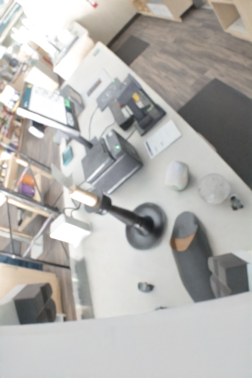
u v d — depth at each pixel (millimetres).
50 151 4286
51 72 6141
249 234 479
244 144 1527
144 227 667
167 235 630
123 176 826
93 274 774
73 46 2745
